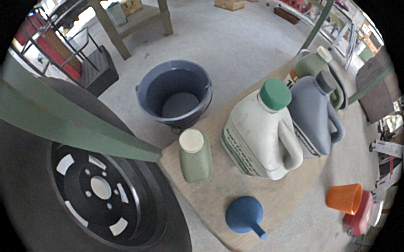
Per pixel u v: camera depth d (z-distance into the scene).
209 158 0.229
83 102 0.250
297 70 0.267
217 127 0.435
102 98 0.758
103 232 0.184
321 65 0.193
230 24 0.939
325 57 0.170
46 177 0.072
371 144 0.428
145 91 0.504
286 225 0.465
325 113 0.169
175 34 0.910
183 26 0.952
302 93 0.188
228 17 0.995
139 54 0.860
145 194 0.398
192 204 0.369
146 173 0.458
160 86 0.592
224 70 0.749
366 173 0.406
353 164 0.483
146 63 0.815
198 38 0.869
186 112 0.673
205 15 1.020
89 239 0.080
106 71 0.654
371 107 0.417
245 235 0.323
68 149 0.231
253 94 0.189
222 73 0.742
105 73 0.660
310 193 0.499
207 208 0.362
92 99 0.304
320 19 0.255
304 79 0.195
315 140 0.205
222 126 0.435
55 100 0.070
